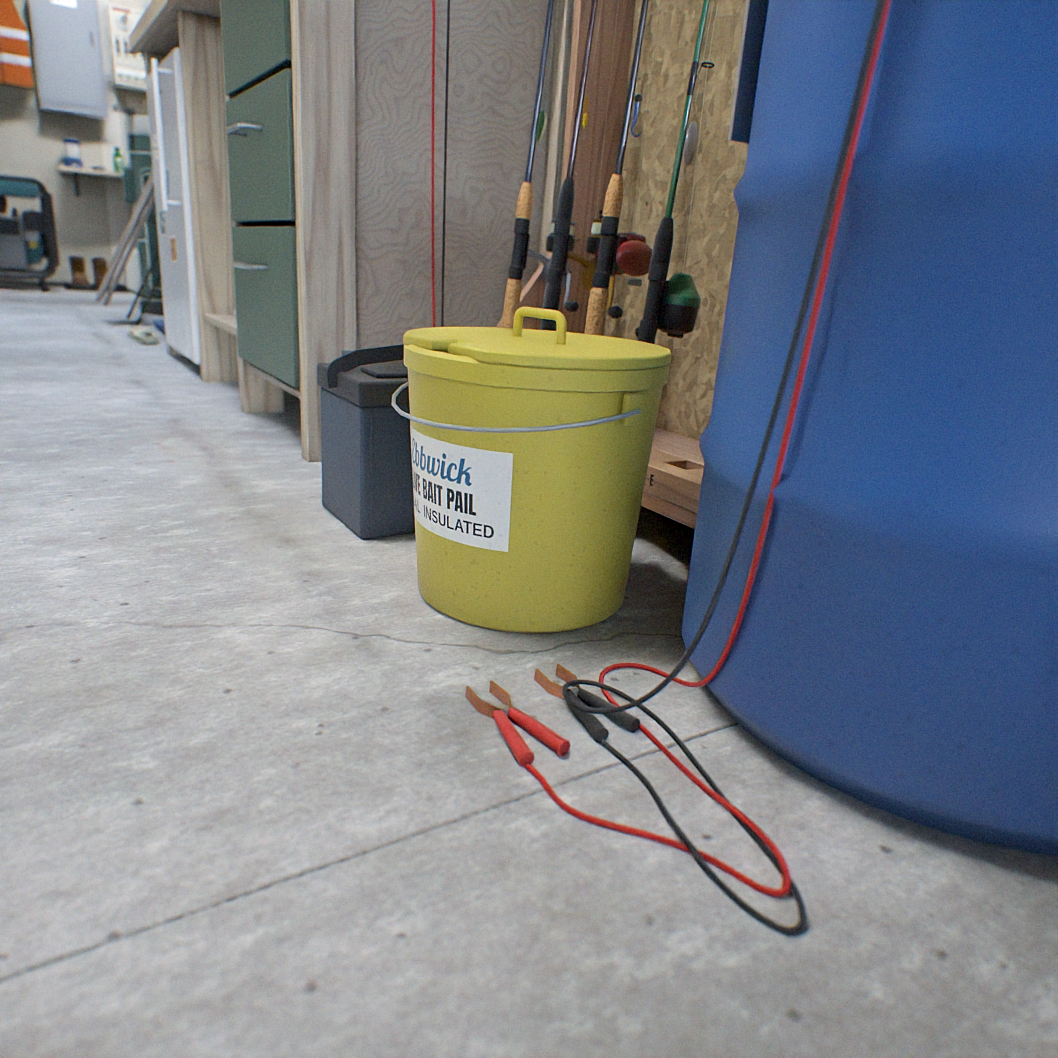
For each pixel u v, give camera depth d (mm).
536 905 464
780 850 523
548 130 1477
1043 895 501
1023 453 453
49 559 904
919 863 520
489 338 806
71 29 4901
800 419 544
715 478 655
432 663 731
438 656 745
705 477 692
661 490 1019
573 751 613
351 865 484
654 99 1409
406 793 552
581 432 731
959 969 442
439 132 1378
